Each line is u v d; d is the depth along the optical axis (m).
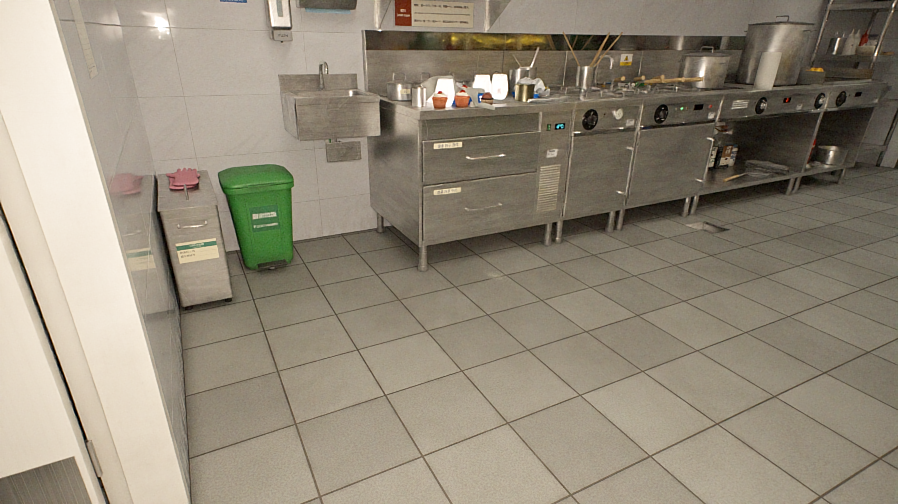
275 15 2.395
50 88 0.841
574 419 1.600
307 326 2.082
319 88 2.645
